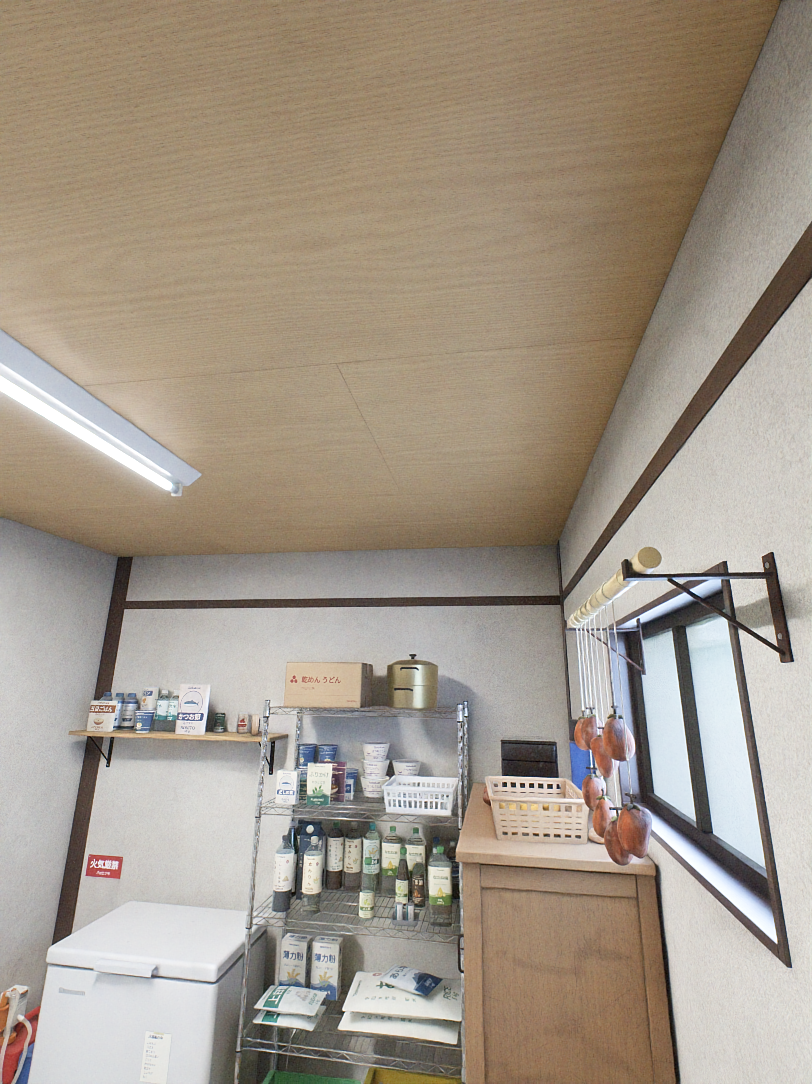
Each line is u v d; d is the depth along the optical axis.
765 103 0.628
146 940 2.178
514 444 1.665
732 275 0.726
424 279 0.996
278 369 1.287
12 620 2.522
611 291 1.019
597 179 0.795
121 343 1.197
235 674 2.916
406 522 2.473
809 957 0.597
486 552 2.872
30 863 2.574
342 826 2.609
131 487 2.082
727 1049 0.831
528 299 1.043
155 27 0.619
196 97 0.692
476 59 0.646
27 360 1.235
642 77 0.662
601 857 1.193
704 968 0.916
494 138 0.738
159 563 3.188
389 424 1.549
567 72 0.658
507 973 1.164
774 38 0.604
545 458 1.762
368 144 0.749
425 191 0.819
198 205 0.849
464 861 1.218
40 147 0.760
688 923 0.989
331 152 0.761
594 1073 1.092
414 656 2.515
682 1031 1.044
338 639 2.874
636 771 1.487
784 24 0.584
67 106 0.705
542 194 0.821
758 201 0.651
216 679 2.926
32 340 1.192
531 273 0.977
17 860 2.506
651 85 0.670
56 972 2.082
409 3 0.594
